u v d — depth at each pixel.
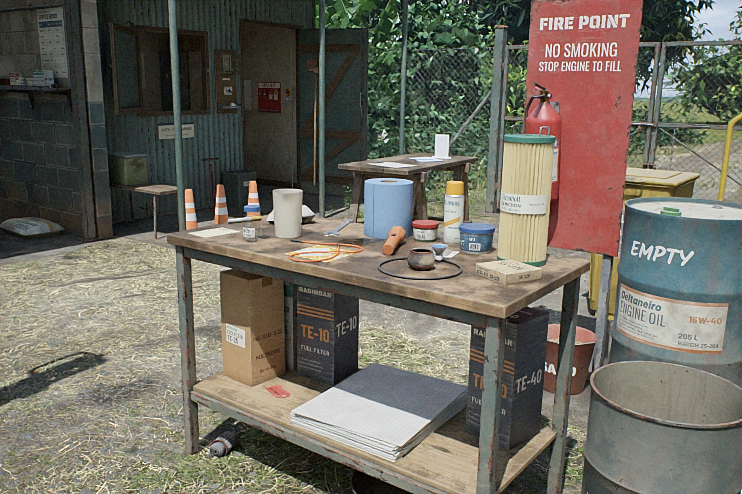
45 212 6.646
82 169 5.952
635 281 2.890
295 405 2.422
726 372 2.818
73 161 6.200
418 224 2.353
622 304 2.995
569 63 3.132
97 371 3.367
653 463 1.648
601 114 3.088
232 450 2.660
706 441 1.608
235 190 7.706
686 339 2.788
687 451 1.615
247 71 9.487
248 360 2.546
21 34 6.344
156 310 4.281
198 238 2.369
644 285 2.850
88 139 5.953
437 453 2.119
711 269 2.708
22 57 6.399
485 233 2.182
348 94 8.369
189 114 7.385
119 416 2.917
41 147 6.480
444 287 1.834
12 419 2.877
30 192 6.750
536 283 1.885
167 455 2.618
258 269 2.222
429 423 2.220
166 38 9.898
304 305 2.592
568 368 2.201
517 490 2.425
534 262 2.050
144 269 5.219
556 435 2.263
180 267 2.454
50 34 6.052
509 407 2.113
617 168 3.088
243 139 8.052
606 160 3.110
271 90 9.249
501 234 2.087
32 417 2.897
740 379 2.873
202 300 4.495
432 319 4.196
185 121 7.367
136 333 3.885
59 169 6.362
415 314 4.283
